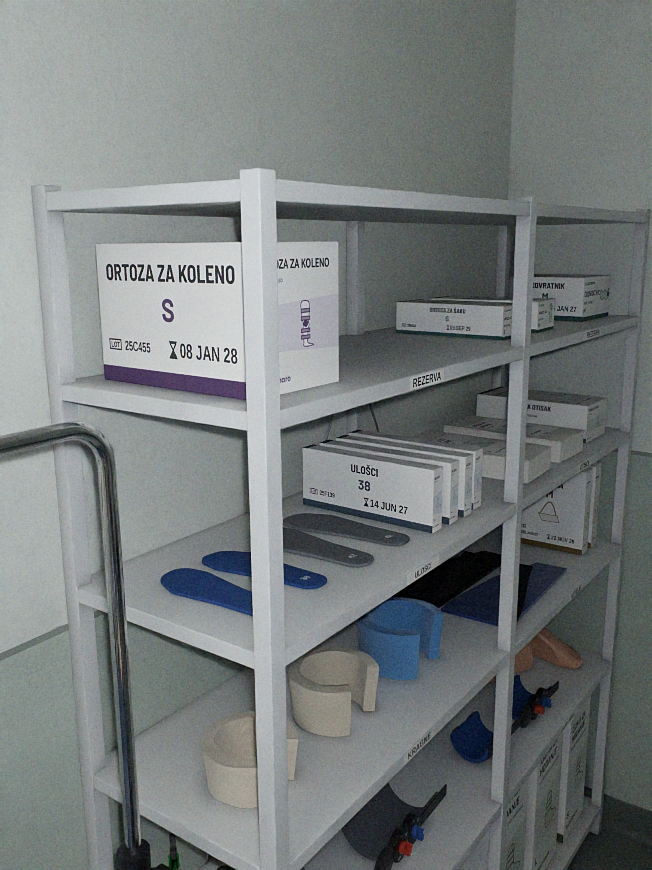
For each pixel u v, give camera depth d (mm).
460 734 2015
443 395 2261
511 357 1555
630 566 2428
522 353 1596
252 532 1026
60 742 1325
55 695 1305
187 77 1366
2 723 1231
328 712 1434
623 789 2576
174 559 1386
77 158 1213
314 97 1642
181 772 1354
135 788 1038
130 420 1360
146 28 1285
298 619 1161
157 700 1495
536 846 2206
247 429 998
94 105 1225
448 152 2111
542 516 2319
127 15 1253
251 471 1007
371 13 1763
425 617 1729
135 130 1292
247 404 990
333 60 1677
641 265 2186
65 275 1184
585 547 2295
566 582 2097
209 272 1062
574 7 2228
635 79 2173
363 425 1886
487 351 1525
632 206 2237
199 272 1073
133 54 1271
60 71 1171
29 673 1259
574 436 2027
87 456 1297
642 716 2494
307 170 1654
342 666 1562
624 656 2492
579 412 2157
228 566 1339
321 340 1158
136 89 1284
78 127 1207
